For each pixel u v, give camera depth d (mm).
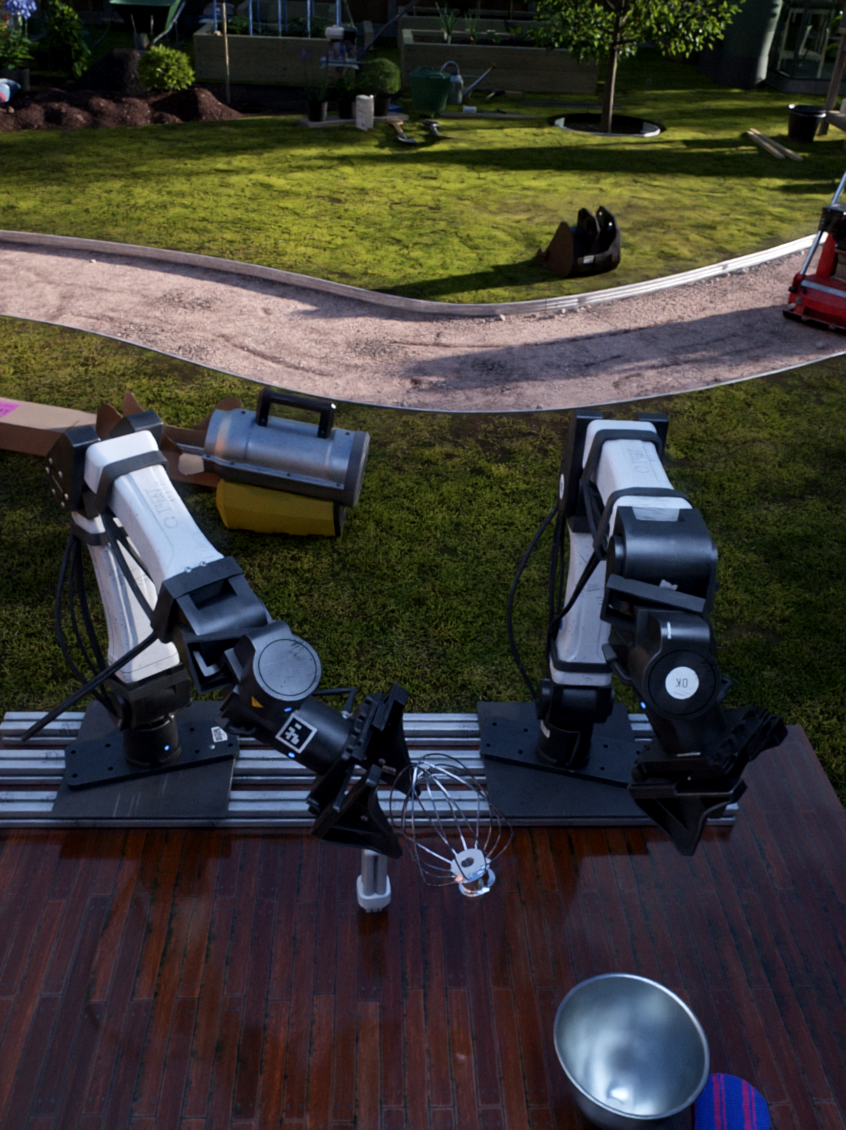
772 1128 922
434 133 8435
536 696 1169
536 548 3212
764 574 3151
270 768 1229
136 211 6207
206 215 6179
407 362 4585
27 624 2790
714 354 4824
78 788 1174
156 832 1176
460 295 5185
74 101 8401
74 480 979
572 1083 863
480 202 6730
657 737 829
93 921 1073
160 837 1170
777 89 11349
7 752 1230
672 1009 914
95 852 1148
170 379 4169
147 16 10196
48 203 6258
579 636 1106
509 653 2765
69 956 1037
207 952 1048
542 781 1219
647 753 843
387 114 8911
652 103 10210
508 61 10360
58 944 1048
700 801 802
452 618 2872
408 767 955
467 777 1253
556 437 3875
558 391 4389
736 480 3643
